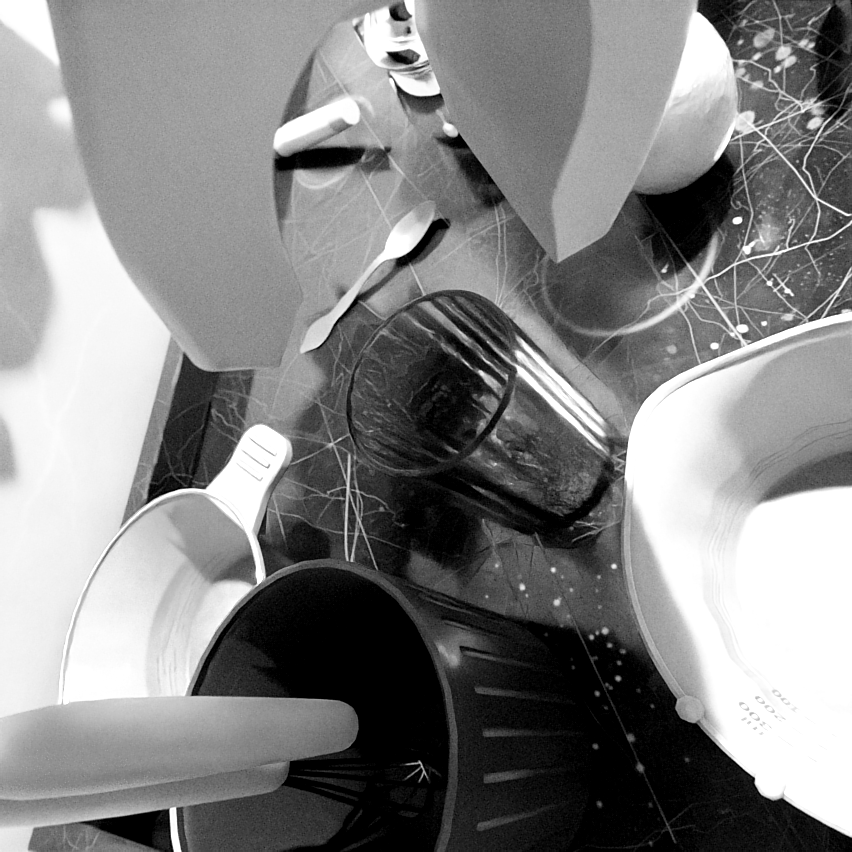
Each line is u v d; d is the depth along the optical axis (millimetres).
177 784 166
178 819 213
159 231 102
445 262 376
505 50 132
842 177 274
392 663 298
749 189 293
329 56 510
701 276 291
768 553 238
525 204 152
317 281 433
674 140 263
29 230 389
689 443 221
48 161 402
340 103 428
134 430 428
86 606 351
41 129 401
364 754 285
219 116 90
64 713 136
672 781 237
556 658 266
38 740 130
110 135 88
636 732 247
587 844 245
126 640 360
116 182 93
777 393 217
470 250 369
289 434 399
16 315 378
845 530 229
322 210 454
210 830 218
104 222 100
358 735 197
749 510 244
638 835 237
